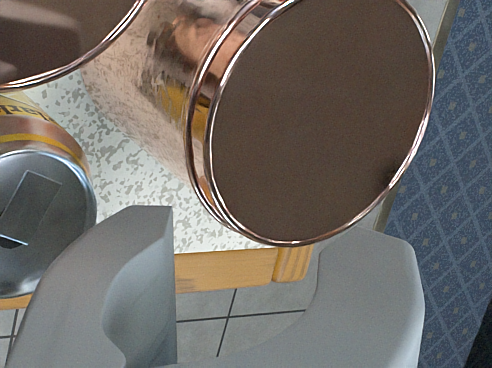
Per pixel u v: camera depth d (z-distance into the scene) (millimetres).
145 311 231
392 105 376
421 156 1735
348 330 193
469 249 1941
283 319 1712
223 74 323
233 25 329
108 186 463
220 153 337
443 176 1795
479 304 2047
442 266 1914
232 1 341
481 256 1976
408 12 359
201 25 343
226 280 534
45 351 186
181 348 1599
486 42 1703
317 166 367
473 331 2079
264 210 361
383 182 393
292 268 560
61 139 308
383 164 388
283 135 351
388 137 383
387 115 377
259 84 334
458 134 1768
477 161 1834
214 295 1589
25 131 299
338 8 340
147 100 366
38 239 311
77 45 288
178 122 347
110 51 390
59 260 217
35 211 304
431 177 1776
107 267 213
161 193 483
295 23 332
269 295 1665
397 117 381
